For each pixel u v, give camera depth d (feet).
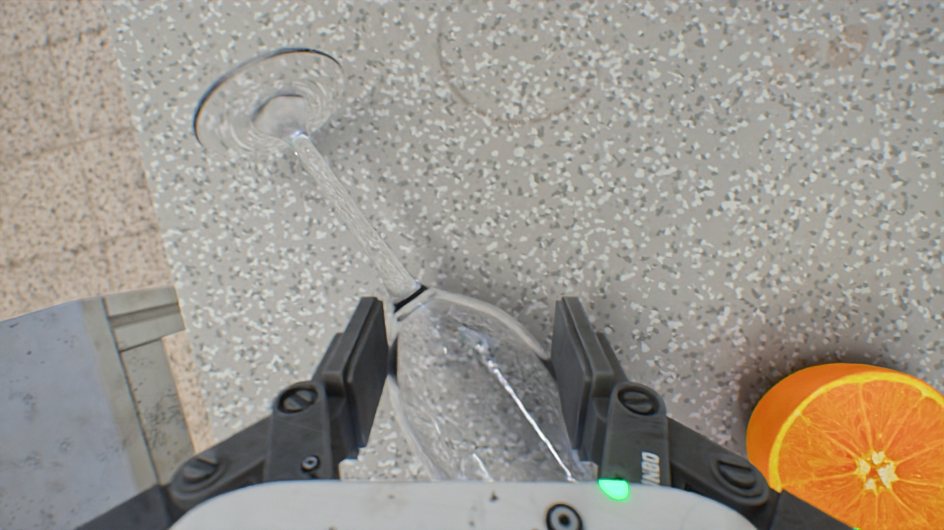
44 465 0.824
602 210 0.556
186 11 0.581
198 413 3.770
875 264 0.537
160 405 0.926
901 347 0.539
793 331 0.547
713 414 0.557
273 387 0.594
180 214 0.593
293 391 0.319
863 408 0.447
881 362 0.541
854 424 0.448
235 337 0.595
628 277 0.557
